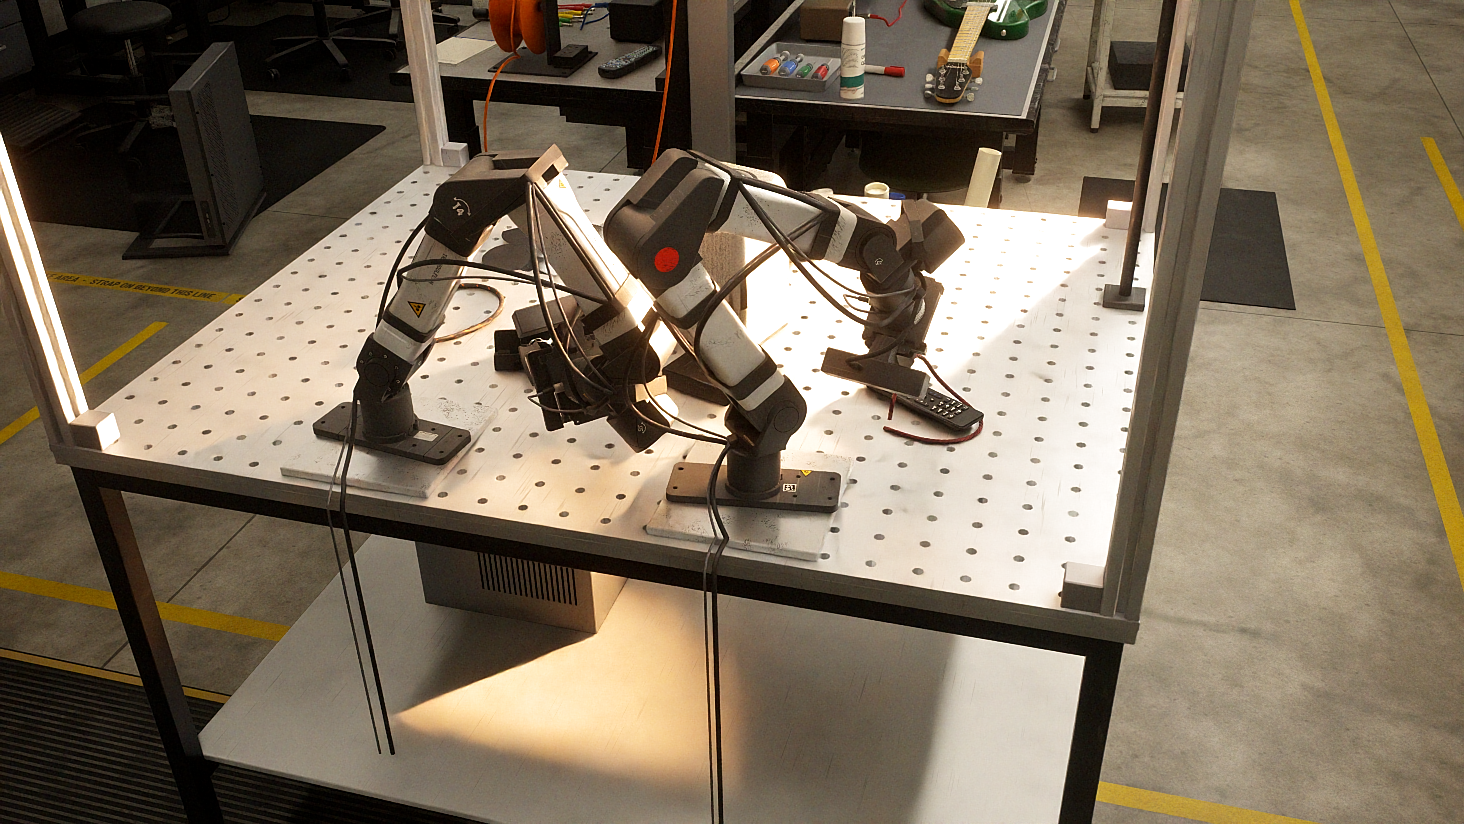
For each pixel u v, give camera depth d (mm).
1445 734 2314
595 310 1443
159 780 2265
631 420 1520
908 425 1683
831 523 1499
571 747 2010
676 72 2949
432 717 2069
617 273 1453
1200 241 1133
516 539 1536
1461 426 3173
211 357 1869
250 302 2018
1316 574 2700
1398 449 3092
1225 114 1074
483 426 1683
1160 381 1219
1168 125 2089
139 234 4261
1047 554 1450
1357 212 4290
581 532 1501
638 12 3267
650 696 2102
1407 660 2477
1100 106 4916
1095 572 1364
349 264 2130
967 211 2275
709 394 1735
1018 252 2128
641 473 1599
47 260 4136
